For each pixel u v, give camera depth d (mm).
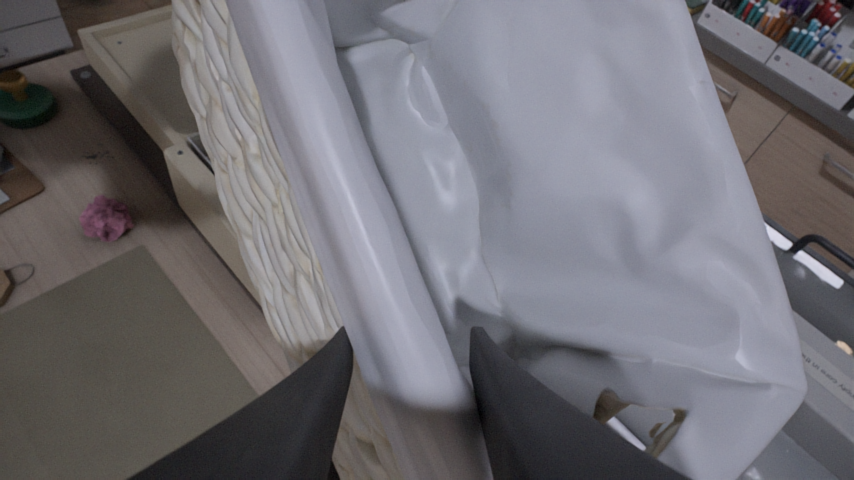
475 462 129
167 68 689
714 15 1752
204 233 586
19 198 596
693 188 215
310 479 94
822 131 1694
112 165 648
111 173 641
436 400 127
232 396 513
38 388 488
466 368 255
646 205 228
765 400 196
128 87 641
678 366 221
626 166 230
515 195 255
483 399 130
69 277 556
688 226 216
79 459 460
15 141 644
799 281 642
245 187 208
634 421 469
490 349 139
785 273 650
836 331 638
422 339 128
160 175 636
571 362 243
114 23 704
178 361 523
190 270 584
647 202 228
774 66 1696
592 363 244
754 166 1897
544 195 247
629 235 235
